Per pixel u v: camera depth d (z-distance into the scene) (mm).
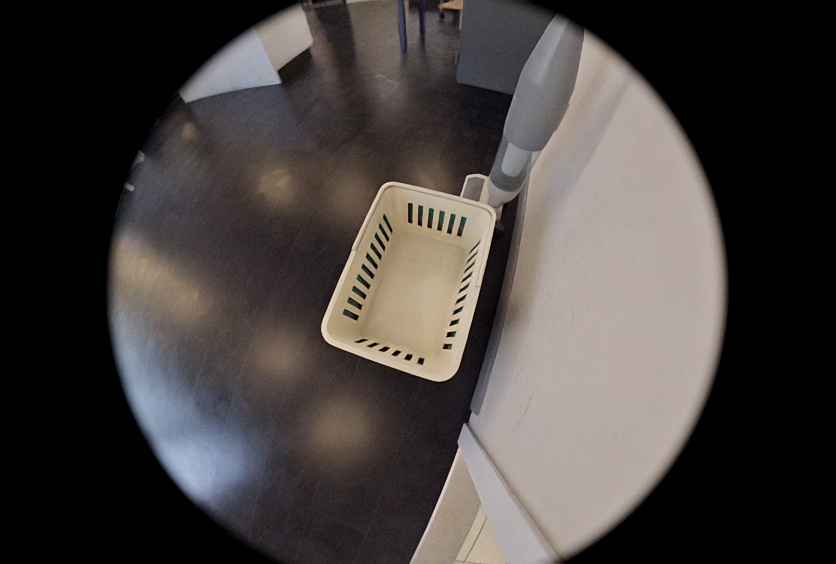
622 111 209
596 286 235
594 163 286
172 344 639
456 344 367
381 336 486
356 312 458
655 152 153
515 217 736
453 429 562
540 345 337
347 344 359
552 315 329
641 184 177
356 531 474
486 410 471
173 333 652
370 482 523
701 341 90
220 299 685
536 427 260
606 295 212
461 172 797
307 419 575
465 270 517
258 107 1027
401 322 494
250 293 687
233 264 721
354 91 994
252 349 634
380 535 471
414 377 605
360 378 608
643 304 155
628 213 197
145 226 823
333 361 622
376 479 526
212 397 588
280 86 1088
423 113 909
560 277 336
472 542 456
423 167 808
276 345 637
